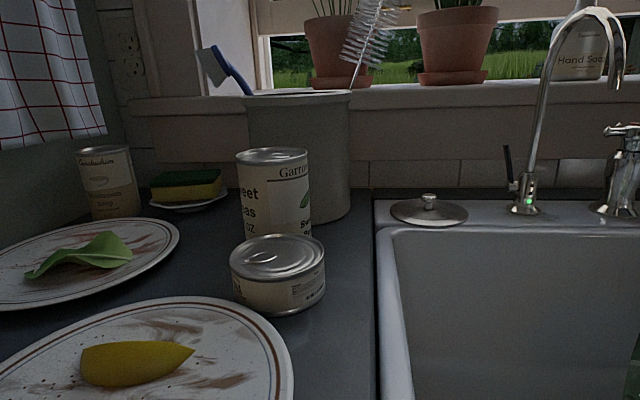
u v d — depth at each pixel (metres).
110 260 0.367
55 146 0.495
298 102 0.400
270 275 0.283
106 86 0.591
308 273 0.286
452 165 0.584
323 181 0.444
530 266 0.431
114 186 0.491
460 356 0.486
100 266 0.347
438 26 0.557
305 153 0.357
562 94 0.499
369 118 0.559
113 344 0.223
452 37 0.558
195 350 0.244
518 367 0.475
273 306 0.283
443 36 0.564
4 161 0.426
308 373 0.231
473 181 0.588
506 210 0.486
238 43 0.724
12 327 0.288
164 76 0.577
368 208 0.515
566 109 0.518
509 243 0.425
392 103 0.533
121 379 0.217
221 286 0.334
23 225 0.450
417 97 0.526
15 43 0.362
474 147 0.554
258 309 0.286
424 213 0.470
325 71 0.613
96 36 0.568
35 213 0.466
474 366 0.482
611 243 0.409
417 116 0.548
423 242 0.439
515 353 0.473
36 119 0.388
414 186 0.608
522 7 0.733
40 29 0.373
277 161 0.331
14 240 0.439
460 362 0.485
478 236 0.428
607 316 0.439
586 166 0.557
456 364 0.486
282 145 0.423
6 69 0.357
